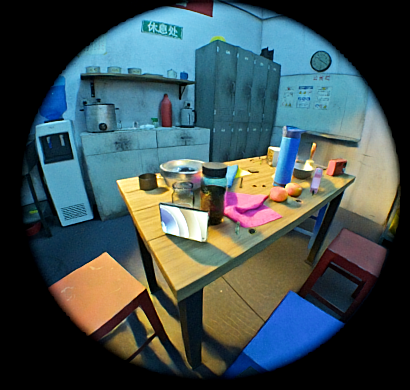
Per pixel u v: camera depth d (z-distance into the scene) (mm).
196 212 357
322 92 1918
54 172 1258
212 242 388
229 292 1007
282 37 2093
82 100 1417
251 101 2142
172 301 935
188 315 389
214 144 2046
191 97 2112
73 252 1197
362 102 1580
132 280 575
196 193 623
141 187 626
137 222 445
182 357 668
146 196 584
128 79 1585
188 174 552
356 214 1909
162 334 698
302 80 2075
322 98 1940
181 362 645
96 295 503
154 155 1653
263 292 1008
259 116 2325
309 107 2105
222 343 738
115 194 1560
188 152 1871
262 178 805
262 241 404
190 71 1968
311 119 2127
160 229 423
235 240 398
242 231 430
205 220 359
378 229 1609
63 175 1311
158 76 1595
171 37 1673
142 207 516
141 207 516
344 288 999
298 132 596
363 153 1731
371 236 1504
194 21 1725
